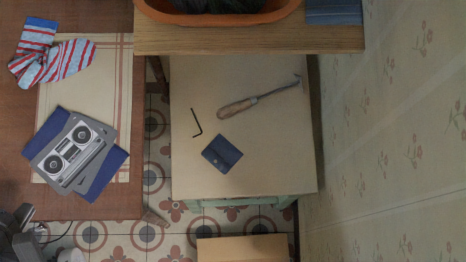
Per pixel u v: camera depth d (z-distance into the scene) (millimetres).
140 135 1092
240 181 1202
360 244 923
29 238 810
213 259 1630
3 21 1150
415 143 656
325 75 1218
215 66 1270
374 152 832
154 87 1830
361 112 907
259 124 1236
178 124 1233
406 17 683
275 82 1262
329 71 1172
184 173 1205
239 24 857
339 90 1075
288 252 1639
